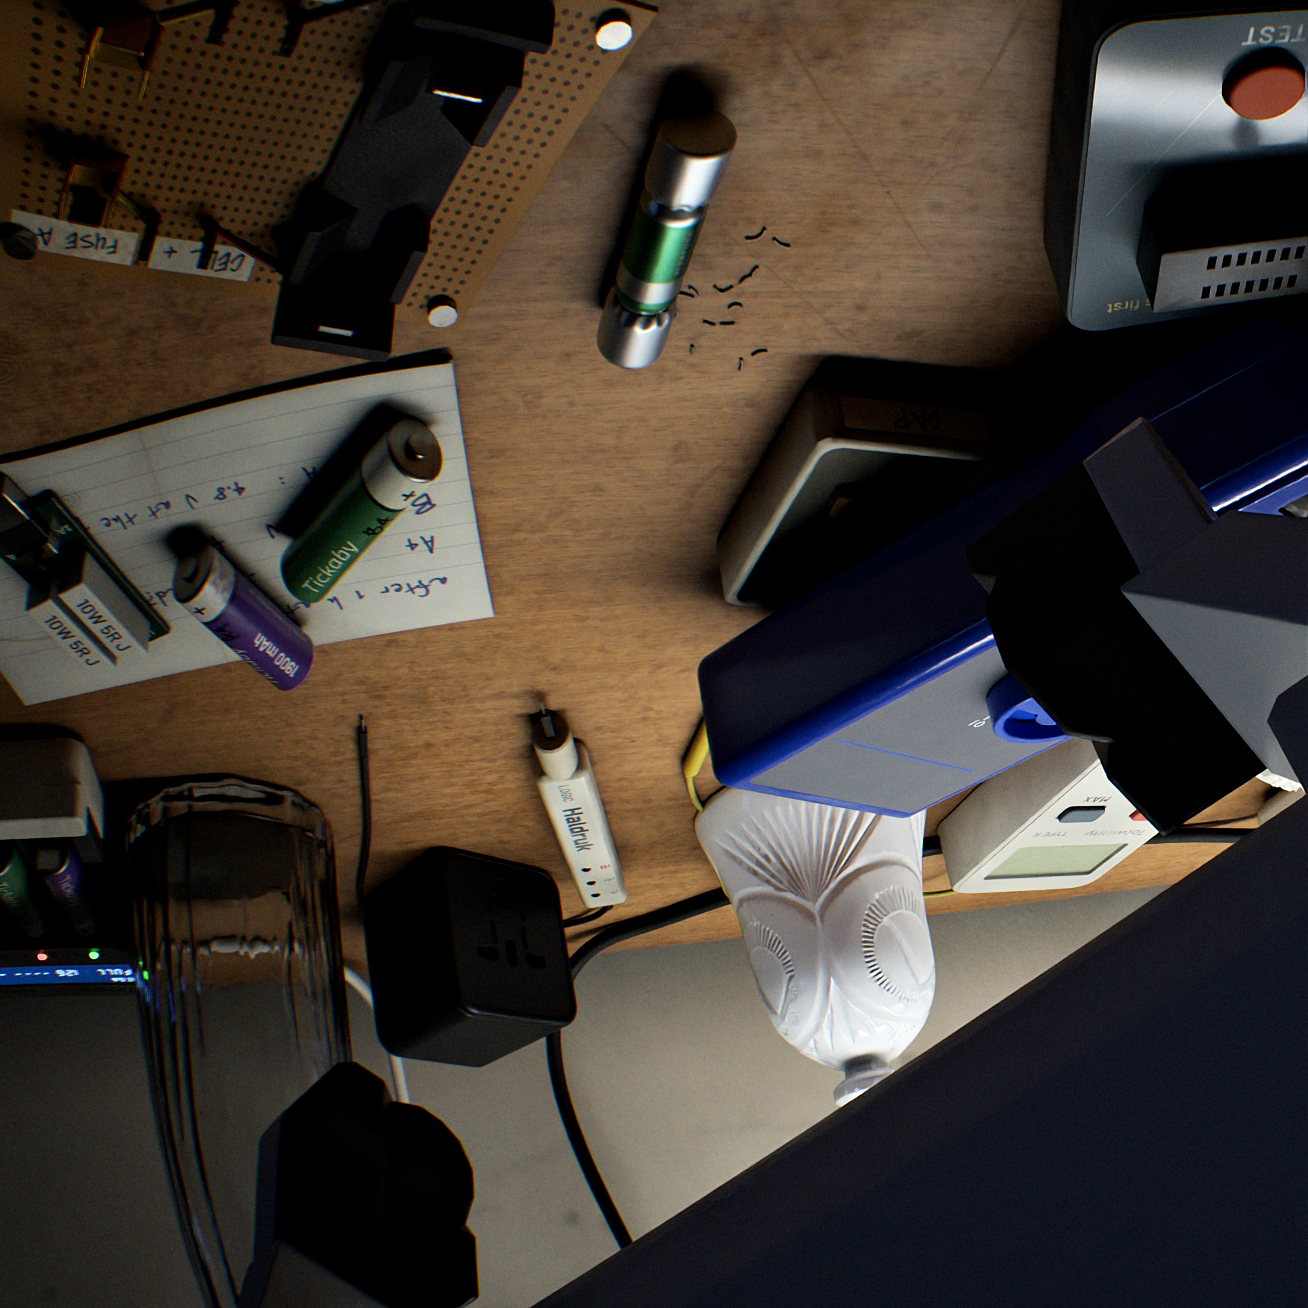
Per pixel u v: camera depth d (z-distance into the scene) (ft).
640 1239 0.202
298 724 1.096
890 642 1.020
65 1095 1.368
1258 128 0.762
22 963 1.034
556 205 0.733
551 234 0.751
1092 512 0.305
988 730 1.136
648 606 1.135
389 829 1.321
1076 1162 0.167
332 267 0.651
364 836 1.315
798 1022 1.431
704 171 0.702
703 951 1.928
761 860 1.459
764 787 1.112
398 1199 0.345
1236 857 0.188
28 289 0.564
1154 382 0.931
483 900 1.413
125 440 0.704
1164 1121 0.165
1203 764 0.316
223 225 0.582
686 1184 1.775
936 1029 2.020
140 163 0.511
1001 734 1.082
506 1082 1.727
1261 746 0.311
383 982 1.393
